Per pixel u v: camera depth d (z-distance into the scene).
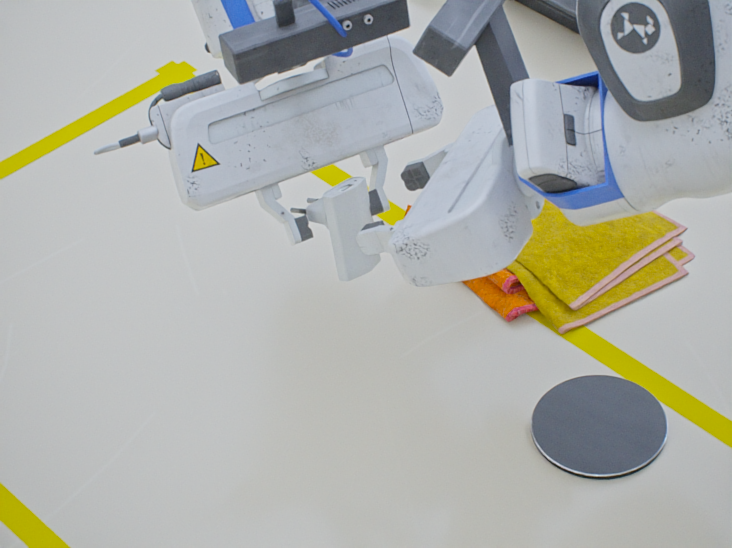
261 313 1.499
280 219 1.359
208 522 1.345
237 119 1.343
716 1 1.161
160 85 1.724
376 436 1.397
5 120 1.699
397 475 1.368
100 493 1.370
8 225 1.593
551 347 1.454
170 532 1.340
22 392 1.449
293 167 1.348
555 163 1.198
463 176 1.290
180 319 1.499
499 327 1.473
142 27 1.793
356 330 1.479
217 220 1.584
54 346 1.484
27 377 1.461
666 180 1.212
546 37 1.747
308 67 1.733
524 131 1.198
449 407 1.414
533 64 1.718
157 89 1.720
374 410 1.416
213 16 1.339
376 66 1.371
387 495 1.355
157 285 1.529
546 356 1.447
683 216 1.556
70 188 1.625
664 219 1.549
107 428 1.417
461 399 1.419
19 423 1.425
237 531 1.338
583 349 1.450
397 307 1.495
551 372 1.435
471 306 1.492
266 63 1.230
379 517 1.340
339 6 1.246
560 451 1.369
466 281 1.507
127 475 1.382
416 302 1.498
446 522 1.333
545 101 1.206
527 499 1.345
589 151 1.221
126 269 1.545
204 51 1.760
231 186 1.335
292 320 1.491
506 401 1.415
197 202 1.331
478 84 1.701
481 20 1.215
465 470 1.368
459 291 1.505
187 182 1.328
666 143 1.196
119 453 1.398
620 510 1.333
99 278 1.539
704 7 1.155
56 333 1.495
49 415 1.430
